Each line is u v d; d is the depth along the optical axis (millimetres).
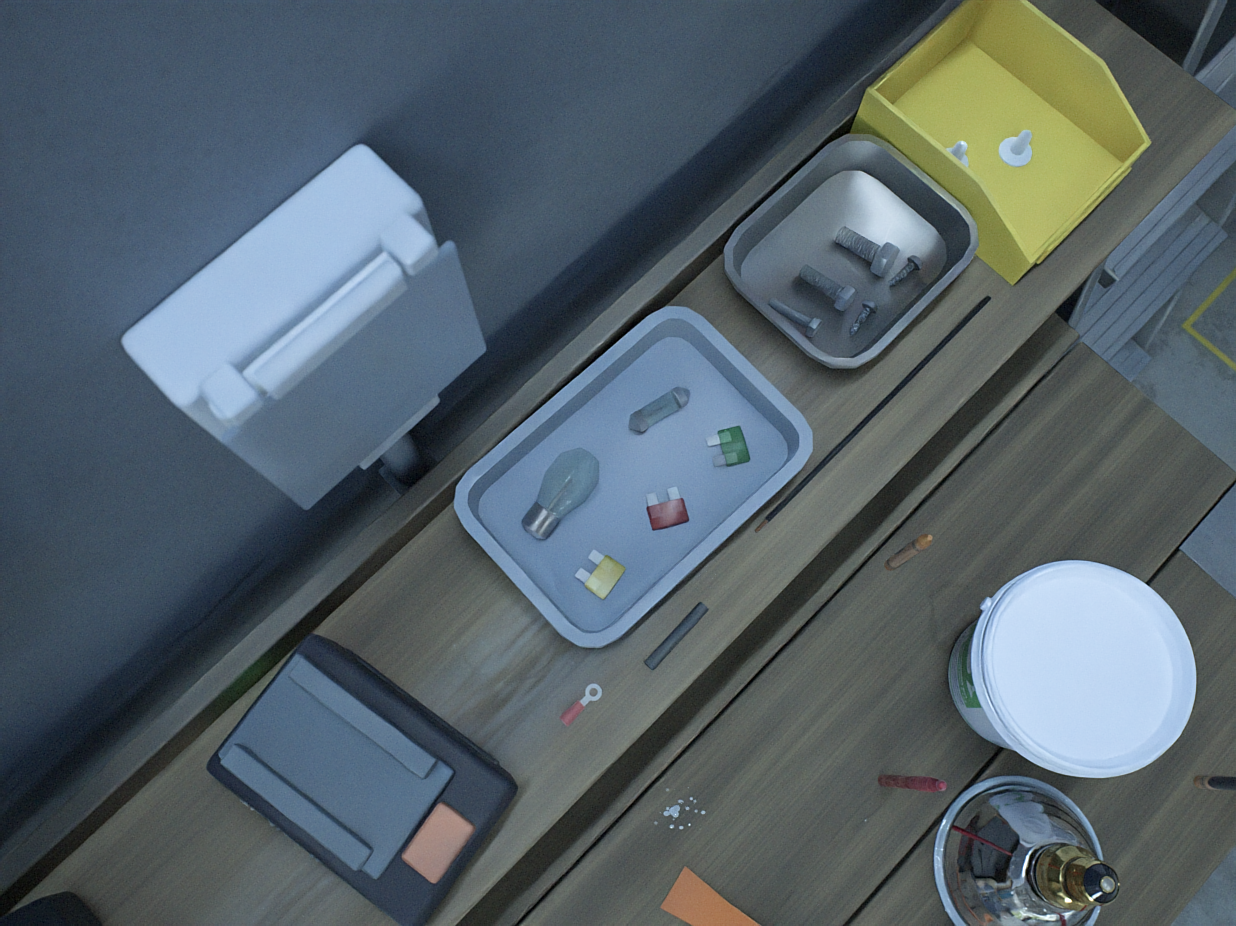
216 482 426
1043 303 562
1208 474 818
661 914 732
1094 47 604
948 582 794
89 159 255
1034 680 658
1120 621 668
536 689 507
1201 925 1472
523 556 521
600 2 377
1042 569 663
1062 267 567
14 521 341
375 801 447
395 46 310
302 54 284
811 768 758
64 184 255
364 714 448
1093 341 1110
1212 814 750
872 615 787
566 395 521
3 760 467
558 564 520
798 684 774
